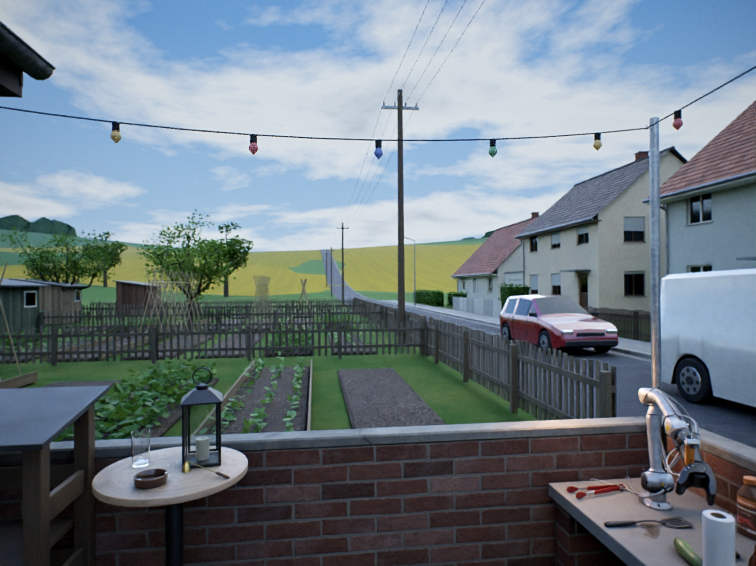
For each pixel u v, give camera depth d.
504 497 2.332
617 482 2.313
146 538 2.129
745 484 1.816
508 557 2.335
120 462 1.921
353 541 2.241
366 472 2.249
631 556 1.705
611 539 1.820
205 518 2.159
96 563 2.101
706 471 1.698
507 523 2.336
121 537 2.114
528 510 2.346
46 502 1.716
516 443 2.341
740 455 1.963
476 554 2.314
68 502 1.904
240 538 2.175
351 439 2.239
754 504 1.780
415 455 2.278
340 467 2.233
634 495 2.170
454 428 2.348
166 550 1.829
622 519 1.949
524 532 2.344
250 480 2.184
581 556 2.192
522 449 2.345
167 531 1.825
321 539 2.222
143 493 1.630
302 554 2.210
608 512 2.009
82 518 2.035
